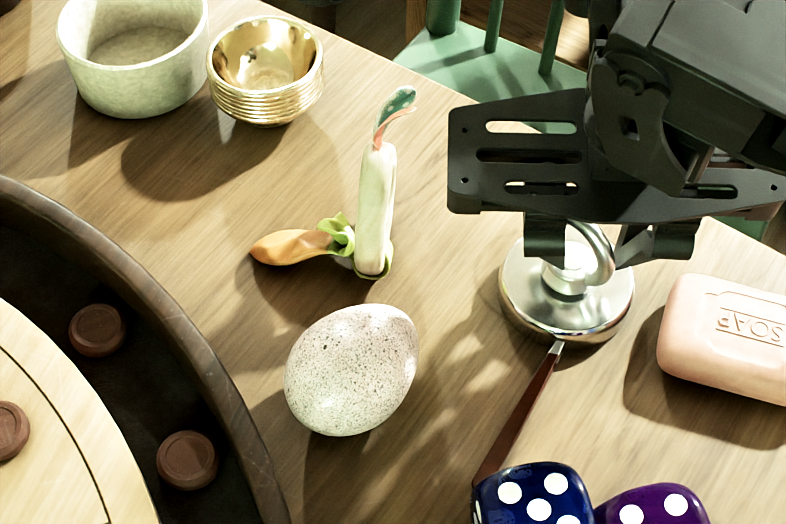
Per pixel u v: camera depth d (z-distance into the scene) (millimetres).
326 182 660
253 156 671
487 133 484
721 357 562
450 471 554
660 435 565
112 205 650
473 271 623
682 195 486
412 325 560
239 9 748
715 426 568
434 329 601
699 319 574
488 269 624
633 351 594
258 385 581
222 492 537
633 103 382
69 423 538
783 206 1598
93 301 600
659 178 418
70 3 679
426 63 1118
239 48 675
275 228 640
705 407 574
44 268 613
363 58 720
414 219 644
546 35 1078
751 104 354
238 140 679
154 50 718
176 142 678
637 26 363
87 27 703
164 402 565
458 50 1129
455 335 599
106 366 577
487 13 1594
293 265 625
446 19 1125
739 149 381
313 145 676
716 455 558
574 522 485
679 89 370
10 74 714
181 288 616
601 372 586
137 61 712
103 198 653
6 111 694
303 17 1820
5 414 530
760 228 1002
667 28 360
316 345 529
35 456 527
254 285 617
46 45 729
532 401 568
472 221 643
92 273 604
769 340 565
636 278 621
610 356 592
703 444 562
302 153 673
